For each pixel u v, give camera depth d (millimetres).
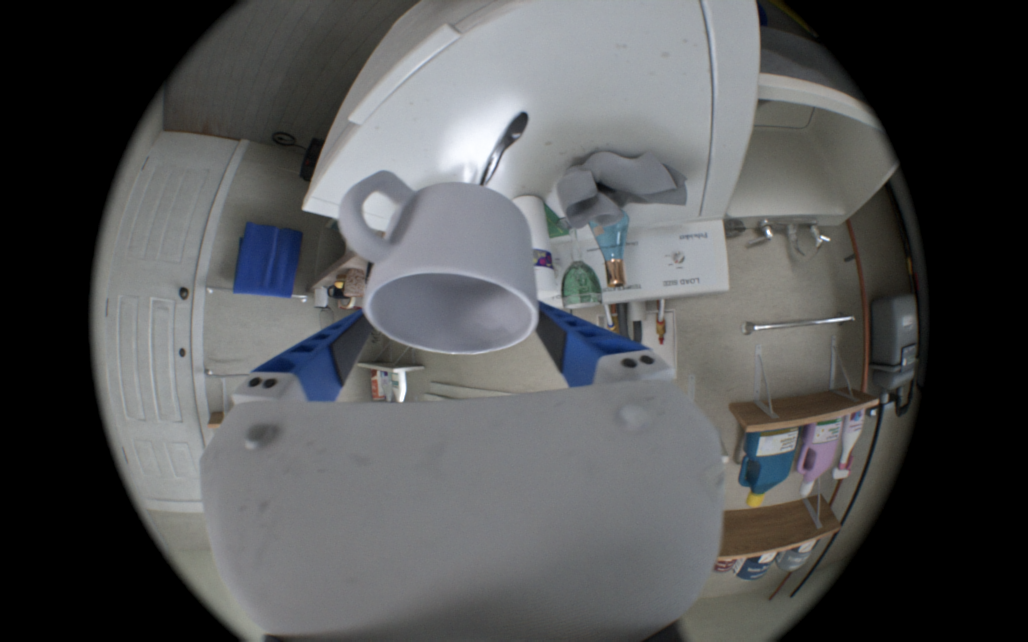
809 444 292
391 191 102
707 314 647
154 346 337
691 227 473
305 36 310
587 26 105
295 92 586
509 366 1042
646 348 75
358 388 1430
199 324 610
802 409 341
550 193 402
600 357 71
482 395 1096
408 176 327
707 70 111
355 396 1404
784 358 479
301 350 74
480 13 118
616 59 136
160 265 366
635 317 714
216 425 534
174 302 474
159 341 373
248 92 401
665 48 106
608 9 82
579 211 334
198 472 421
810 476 256
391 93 172
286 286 1020
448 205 101
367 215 430
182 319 520
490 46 133
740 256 580
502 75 169
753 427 388
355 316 108
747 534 345
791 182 359
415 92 178
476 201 106
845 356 308
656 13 71
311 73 527
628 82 162
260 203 890
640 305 711
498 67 158
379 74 239
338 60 526
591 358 76
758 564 241
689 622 297
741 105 133
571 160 309
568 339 92
